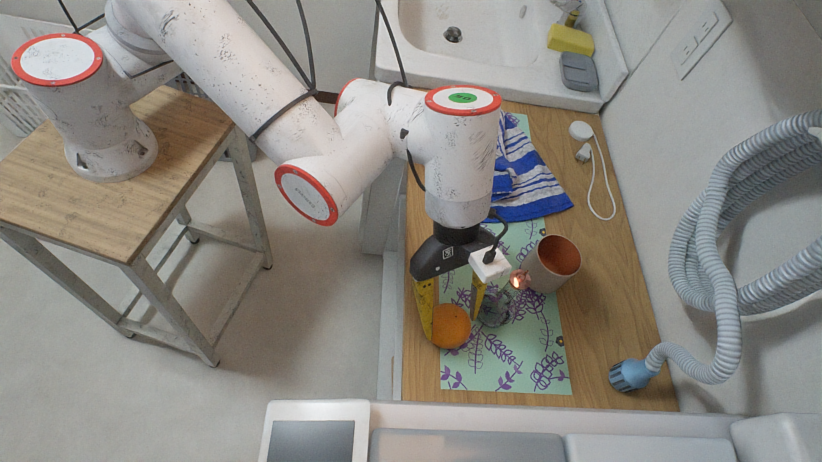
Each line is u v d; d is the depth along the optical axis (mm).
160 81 781
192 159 869
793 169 552
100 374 1303
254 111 416
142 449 1231
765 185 588
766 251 608
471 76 979
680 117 797
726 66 706
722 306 494
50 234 745
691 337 723
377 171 481
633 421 489
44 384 1265
